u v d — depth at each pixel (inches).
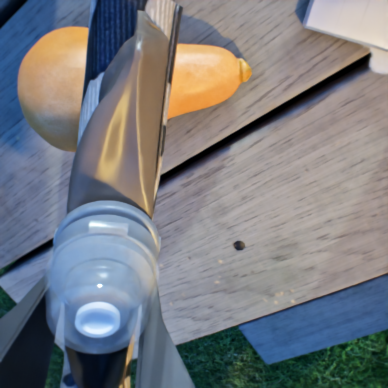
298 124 8.62
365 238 9.61
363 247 9.74
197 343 54.48
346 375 50.08
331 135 8.59
